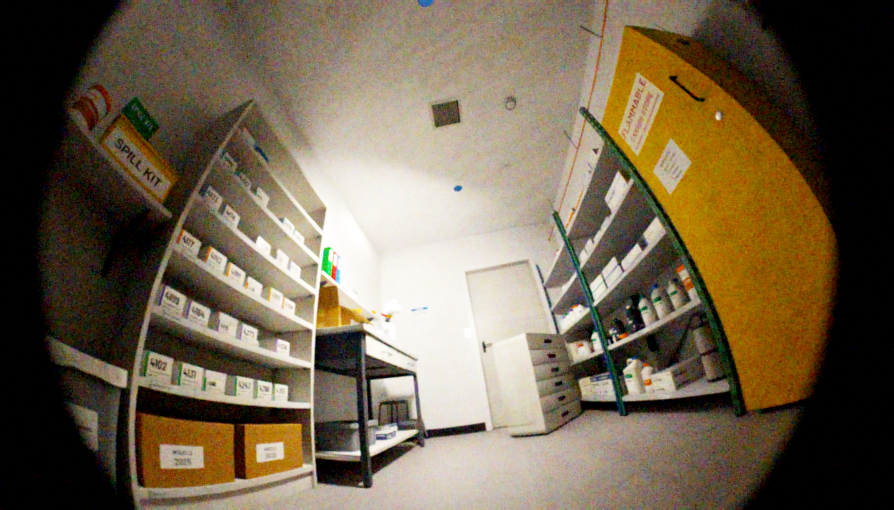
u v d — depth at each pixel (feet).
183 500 1.119
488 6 4.723
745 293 1.757
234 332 2.749
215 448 1.837
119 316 1.604
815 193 0.740
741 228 1.766
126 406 1.066
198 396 1.887
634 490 1.557
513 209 11.564
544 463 3.419
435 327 10.928
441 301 11.489
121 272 1.812
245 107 3.421
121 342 1.419
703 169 2.193
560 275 9.911
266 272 3.996
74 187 1.132
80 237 1.246
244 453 2.203
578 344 7.949
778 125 1.166
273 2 3.815
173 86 2.561
